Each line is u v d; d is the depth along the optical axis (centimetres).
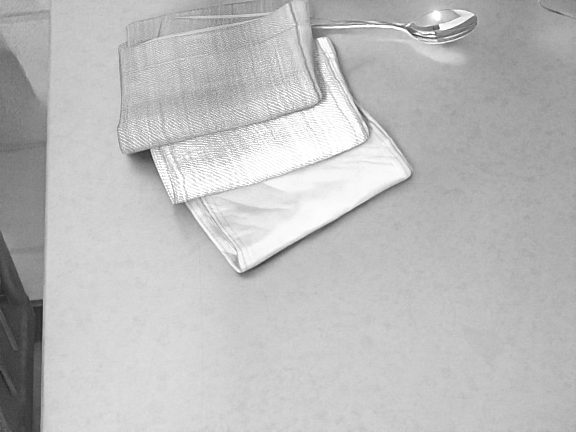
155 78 94.7
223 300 86.3
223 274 87.3
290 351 84.0
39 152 159.4
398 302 85.5
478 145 91.8
